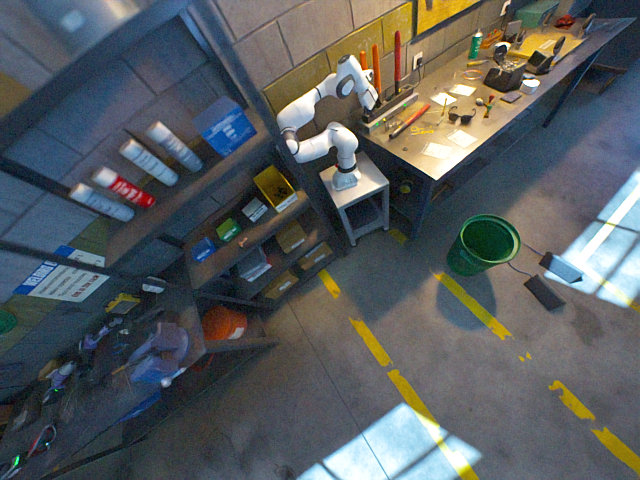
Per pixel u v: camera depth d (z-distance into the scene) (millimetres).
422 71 1318
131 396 922
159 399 1581
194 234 1228
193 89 746
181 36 618
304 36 820
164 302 1137
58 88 342
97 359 1104
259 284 1411
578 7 1337
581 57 1034
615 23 1079
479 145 973
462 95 1172
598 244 1286
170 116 764
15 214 655
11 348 975
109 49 349
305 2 733
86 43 356
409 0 926
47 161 622
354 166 1202
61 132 599
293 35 796
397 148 1127
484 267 1214
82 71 347
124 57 573
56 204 719
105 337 1165
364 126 1242
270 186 1210
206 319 1501
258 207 1081
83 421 936
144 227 706
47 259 526
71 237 829
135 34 356
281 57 834
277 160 1194
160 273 1262
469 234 1428
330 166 1492
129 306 1110
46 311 968
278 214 1092
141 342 1057
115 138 705
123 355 1055
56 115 565
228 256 1065
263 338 1494
